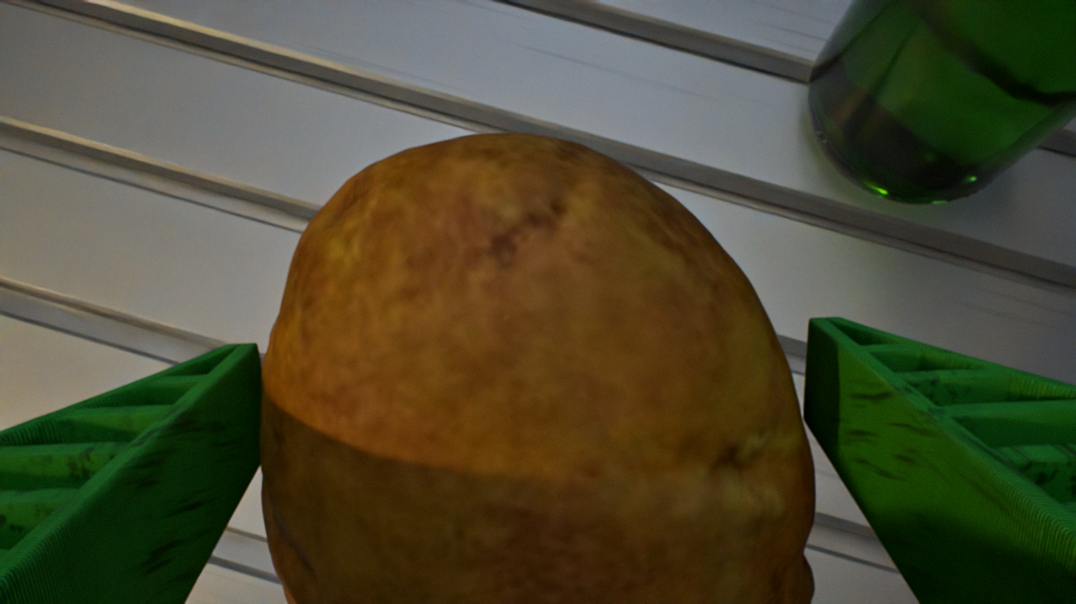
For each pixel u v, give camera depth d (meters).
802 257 0.272
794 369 0.274
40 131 0.273
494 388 0.083
